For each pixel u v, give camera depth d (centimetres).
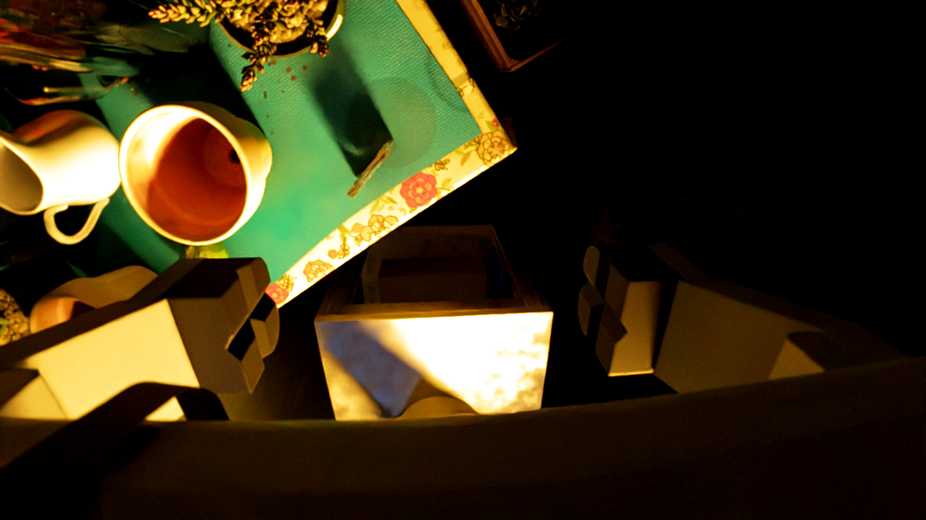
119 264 38.0
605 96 106.4
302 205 37.7
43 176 25.0
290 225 38.4
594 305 7.1
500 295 114.3
